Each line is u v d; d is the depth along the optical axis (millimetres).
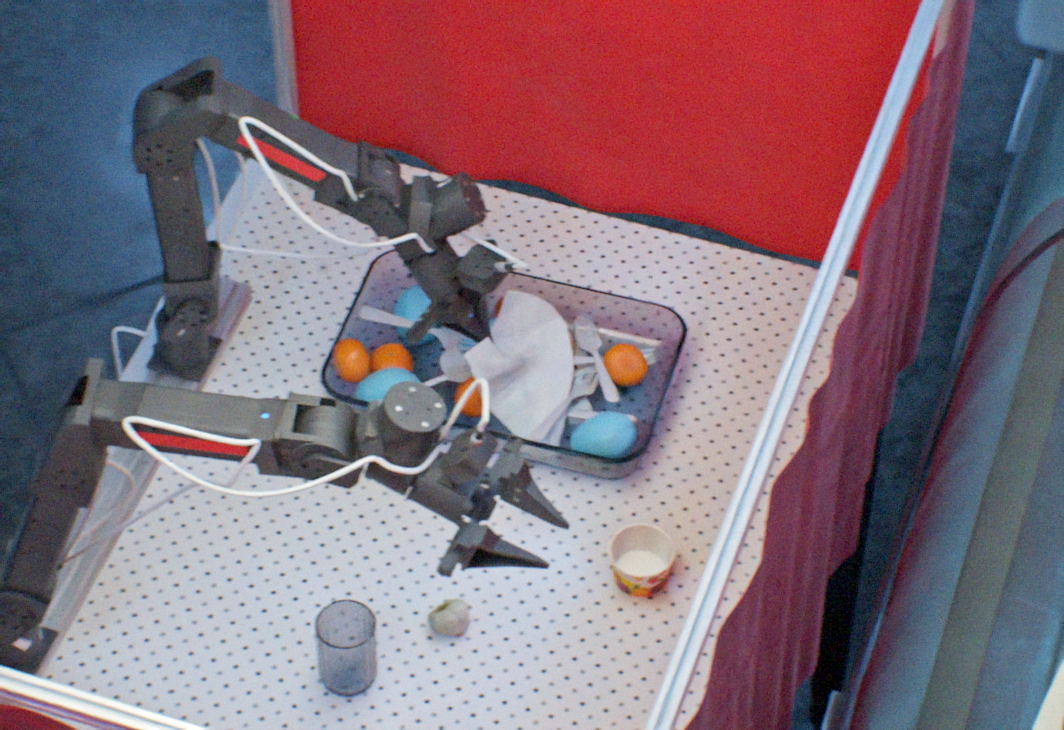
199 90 3072
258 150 3065
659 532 3158
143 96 3067
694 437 3309
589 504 3241
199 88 3075
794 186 3416
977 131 4866
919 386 4480
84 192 4755
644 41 3334
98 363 2747
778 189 3427
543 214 3549
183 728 2311
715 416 3330
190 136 3021
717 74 3336
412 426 2680
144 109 3051
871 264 2773
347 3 3454
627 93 3400
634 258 3499
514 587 3162
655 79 3375
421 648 3106
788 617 2819
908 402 4458
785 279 3477
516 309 3358
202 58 3047
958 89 3069
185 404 2730
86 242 4678
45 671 3082
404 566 3181
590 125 3449
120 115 4879
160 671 3083
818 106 3308
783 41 3251
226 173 4787
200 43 5002
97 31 5021
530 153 3541
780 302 3452
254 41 5007
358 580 3167
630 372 3319
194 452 2739
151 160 3046
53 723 2321
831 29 3215
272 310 3438
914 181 2906
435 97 3505
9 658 3024
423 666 3090
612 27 3324
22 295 4598
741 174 3437
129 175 4782
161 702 3056
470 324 3242
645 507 3239
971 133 4863
